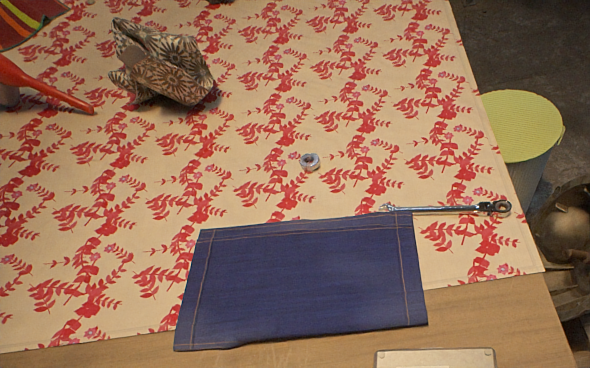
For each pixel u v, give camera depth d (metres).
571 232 0.984
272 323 0.363
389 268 0.386
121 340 0.382
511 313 0.361
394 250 0.395
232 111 0.523
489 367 0.297
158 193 0.466
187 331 0.373
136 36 0.475
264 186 0.458
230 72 0.559
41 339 0.387
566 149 1.563
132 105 0.540
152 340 0.379
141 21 0.623
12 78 0.504
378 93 0.516
